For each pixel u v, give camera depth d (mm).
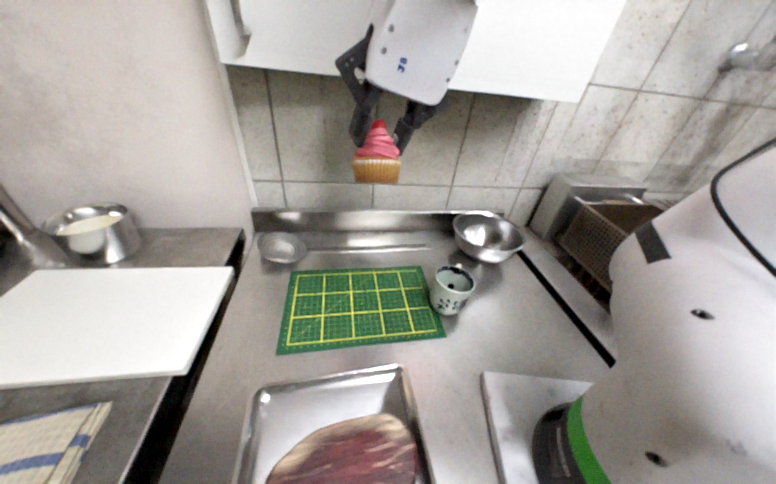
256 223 604
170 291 446
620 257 337
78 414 299
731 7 543
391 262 594
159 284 455
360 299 497
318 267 554
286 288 500
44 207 535
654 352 211
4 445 277
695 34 563
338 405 352
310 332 431
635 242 327
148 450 311
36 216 543
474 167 658
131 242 516
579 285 606
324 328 440
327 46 371
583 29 416
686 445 177
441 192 685
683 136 717
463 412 365
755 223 242
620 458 220
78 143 481
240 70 461
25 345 353
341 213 629
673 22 541
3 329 366
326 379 367
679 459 182
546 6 389
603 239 578
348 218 641
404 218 671
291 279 516
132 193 550
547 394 380
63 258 495
